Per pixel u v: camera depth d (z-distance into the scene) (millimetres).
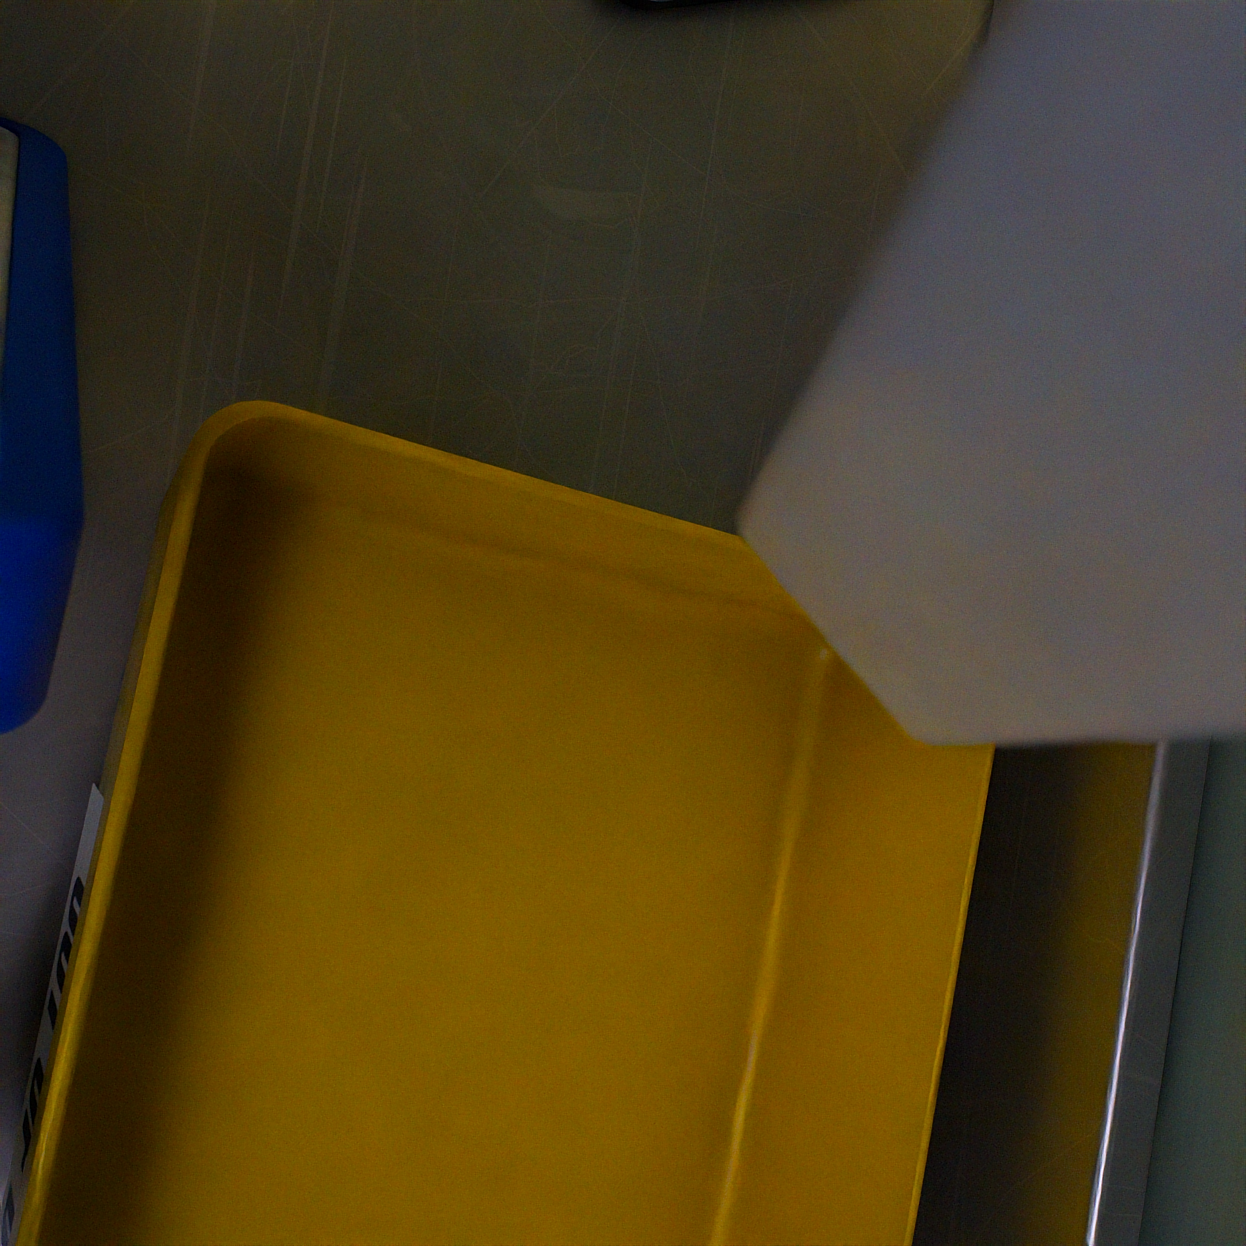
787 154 307
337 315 250
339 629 250
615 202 282
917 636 53
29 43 218
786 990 309
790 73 306
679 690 295
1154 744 259
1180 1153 261
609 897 288
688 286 294
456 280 263
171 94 231
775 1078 306
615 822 288
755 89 301
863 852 296
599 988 288
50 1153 175
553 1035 282
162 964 236
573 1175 287
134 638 217
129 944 232
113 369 229
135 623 226
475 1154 273
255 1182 248
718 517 303
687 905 300
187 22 232
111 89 226
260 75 239
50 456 114
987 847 293
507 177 268
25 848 226
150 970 235
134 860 232
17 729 224
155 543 216
